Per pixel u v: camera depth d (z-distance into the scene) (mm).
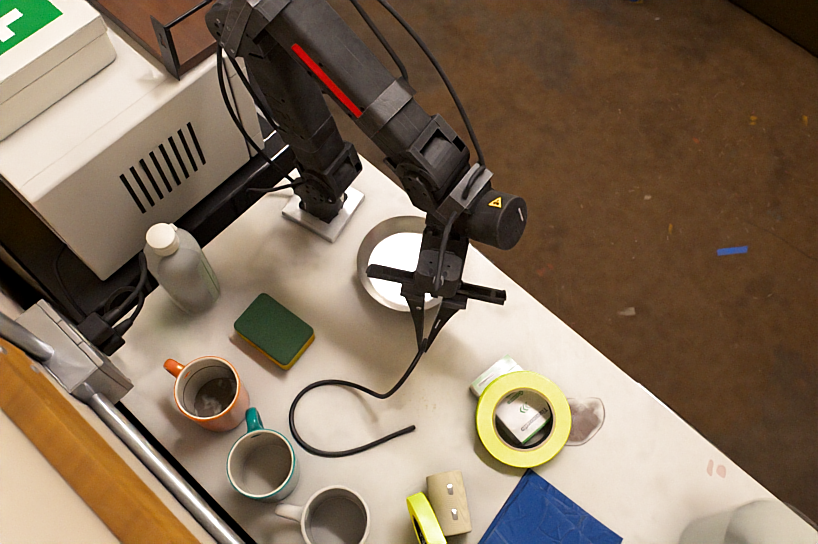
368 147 2169
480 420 915
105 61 883
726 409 1907
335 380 958
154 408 936
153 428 926
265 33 718
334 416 946
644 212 2134
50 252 1068
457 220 797
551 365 991
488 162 2172
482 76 2301
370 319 1002
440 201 789
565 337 1009
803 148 2261
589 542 896
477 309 1018
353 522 888
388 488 913
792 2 2337
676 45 2399
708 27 2440
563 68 2333
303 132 851
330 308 1006
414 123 743
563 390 978
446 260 774
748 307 2030
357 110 734
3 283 1107
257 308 966
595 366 994
